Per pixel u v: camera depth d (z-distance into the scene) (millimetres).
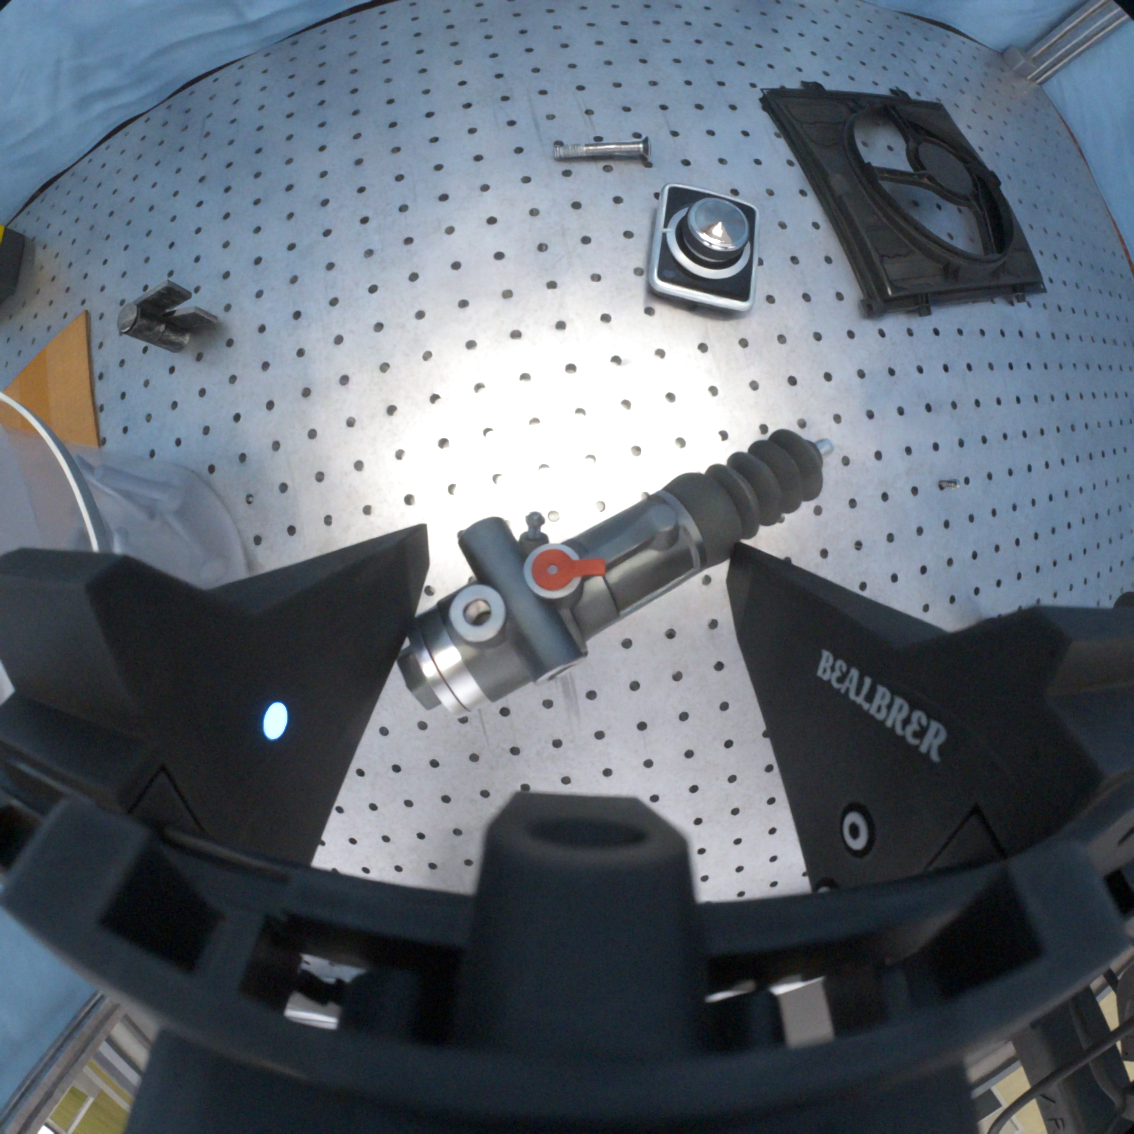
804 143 240
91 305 253
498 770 295
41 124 157
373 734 292
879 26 225
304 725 68
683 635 287
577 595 97
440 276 261
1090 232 247
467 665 96
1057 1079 61
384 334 265
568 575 91
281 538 277
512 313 264
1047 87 212
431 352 266
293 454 272
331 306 261
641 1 230
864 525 280
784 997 1163
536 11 232
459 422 271
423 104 244
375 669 89
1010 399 271
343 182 251
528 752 294
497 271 261
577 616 101
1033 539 283
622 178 254
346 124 244
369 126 245
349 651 80
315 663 70
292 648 64
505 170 252
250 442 270
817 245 259
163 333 235
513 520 278
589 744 294
